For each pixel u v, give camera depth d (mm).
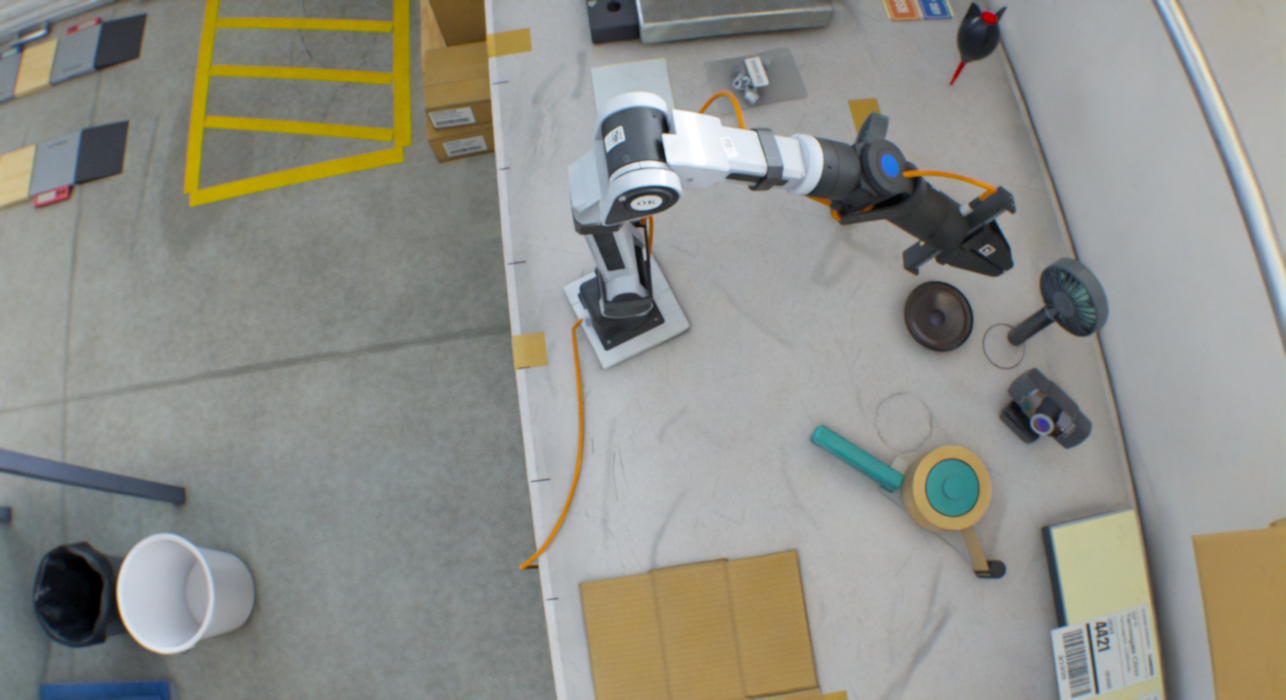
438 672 1812
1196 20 736
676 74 1172
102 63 2249
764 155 694
